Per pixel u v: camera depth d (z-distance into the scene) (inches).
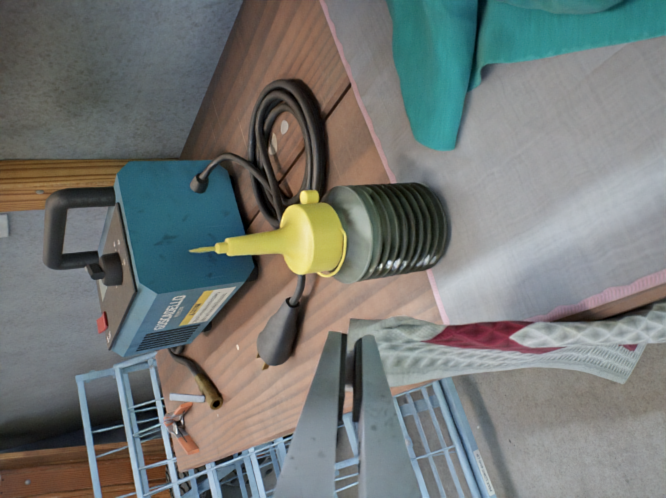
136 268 16.81
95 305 46.25
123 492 96.52
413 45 10.54
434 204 10.91
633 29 7.47
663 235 7.46
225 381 23.47
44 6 17.94
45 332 48.71
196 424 27.92
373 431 5.33
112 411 104.58
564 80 8.48
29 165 24.88
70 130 24.14
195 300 18.65
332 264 9.96
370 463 4.93
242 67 18.73
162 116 25.26
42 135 23.86
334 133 14.24
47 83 21.13
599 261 8.29
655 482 43.55
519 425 54.76
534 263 9.30
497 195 9.83
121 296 18.66
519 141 9.30
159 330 20.81
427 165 11.31
